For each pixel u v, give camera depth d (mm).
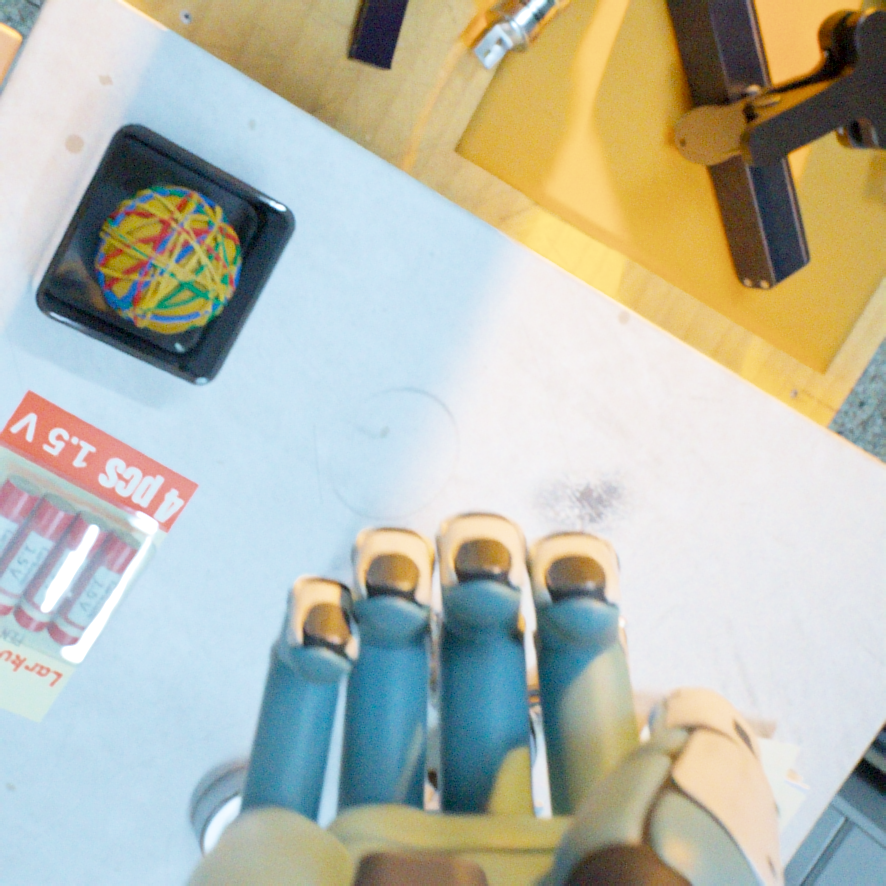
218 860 127
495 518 175
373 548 167
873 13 444
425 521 399
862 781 1661
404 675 184
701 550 442
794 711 488
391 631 156
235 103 331
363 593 157
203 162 334
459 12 464
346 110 464
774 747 471
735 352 563
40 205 325
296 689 179
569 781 169
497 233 370
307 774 172
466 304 375
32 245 328
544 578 157
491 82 478
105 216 331
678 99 506
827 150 539
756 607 460
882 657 492
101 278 304
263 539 383
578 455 409
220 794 400
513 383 391
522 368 390
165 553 374
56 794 392
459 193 491
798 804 491
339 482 384
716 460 429
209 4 434
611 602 152
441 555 169
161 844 413
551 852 150
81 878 407
